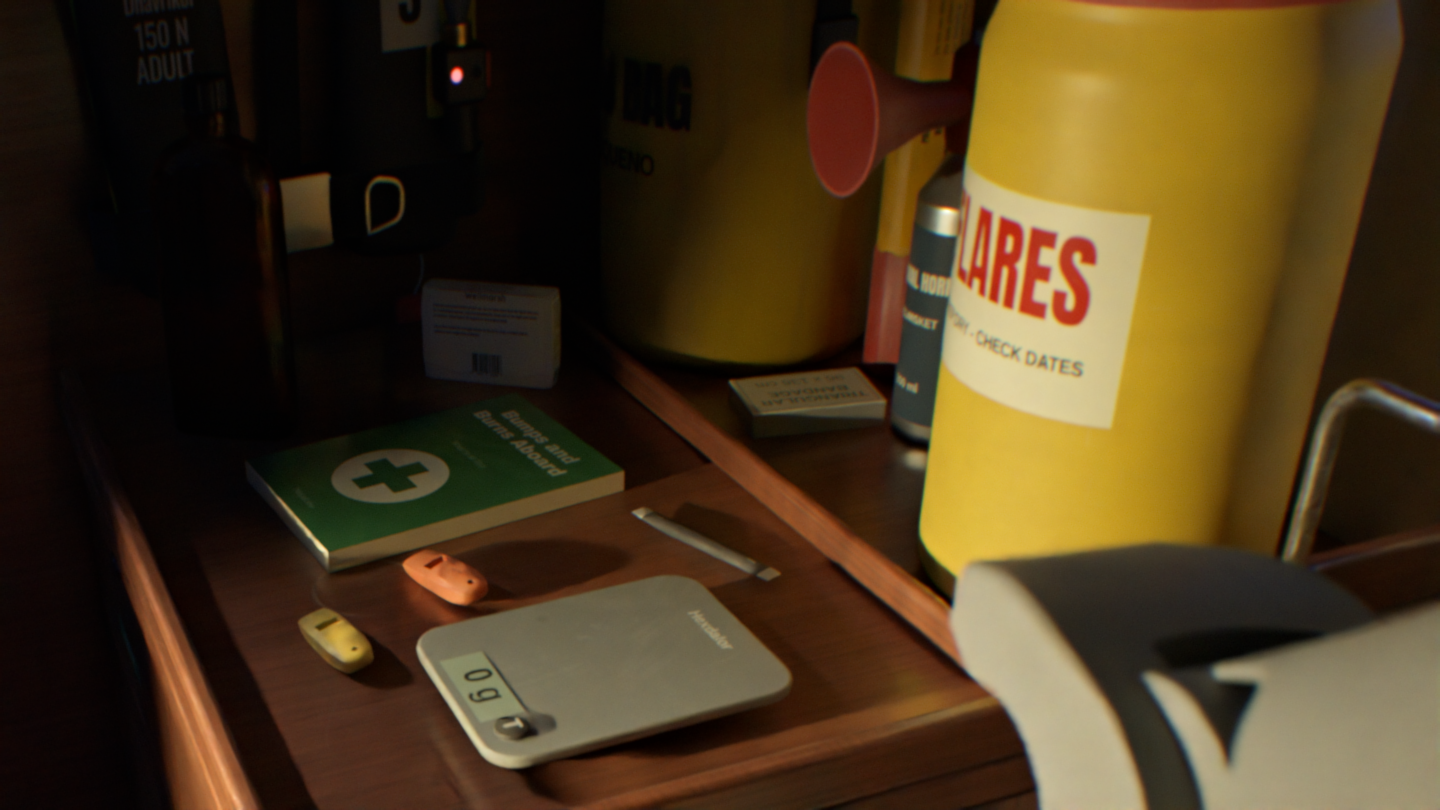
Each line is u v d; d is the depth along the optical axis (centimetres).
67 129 115.8
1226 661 37.4
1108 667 35.8
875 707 79.4
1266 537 80.3
